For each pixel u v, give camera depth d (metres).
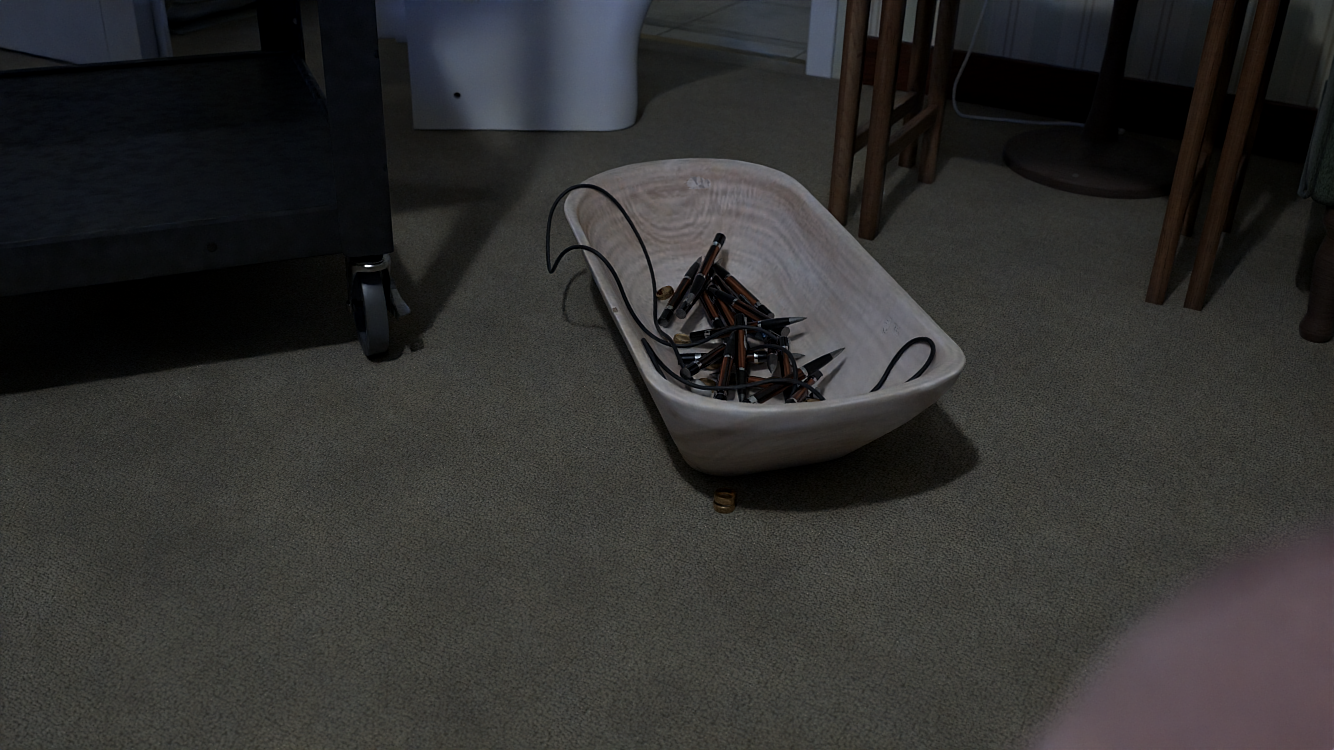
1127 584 1.079
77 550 1.077
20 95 1.591
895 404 1.056
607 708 0.930
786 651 0.992
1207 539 1.140
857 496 1.187
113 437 1.239
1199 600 0.143
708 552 1.103
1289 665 0.102
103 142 1.437
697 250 1.508
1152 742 0.098
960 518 1.160
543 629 1.007
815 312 1.348
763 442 1.067
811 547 1.114
